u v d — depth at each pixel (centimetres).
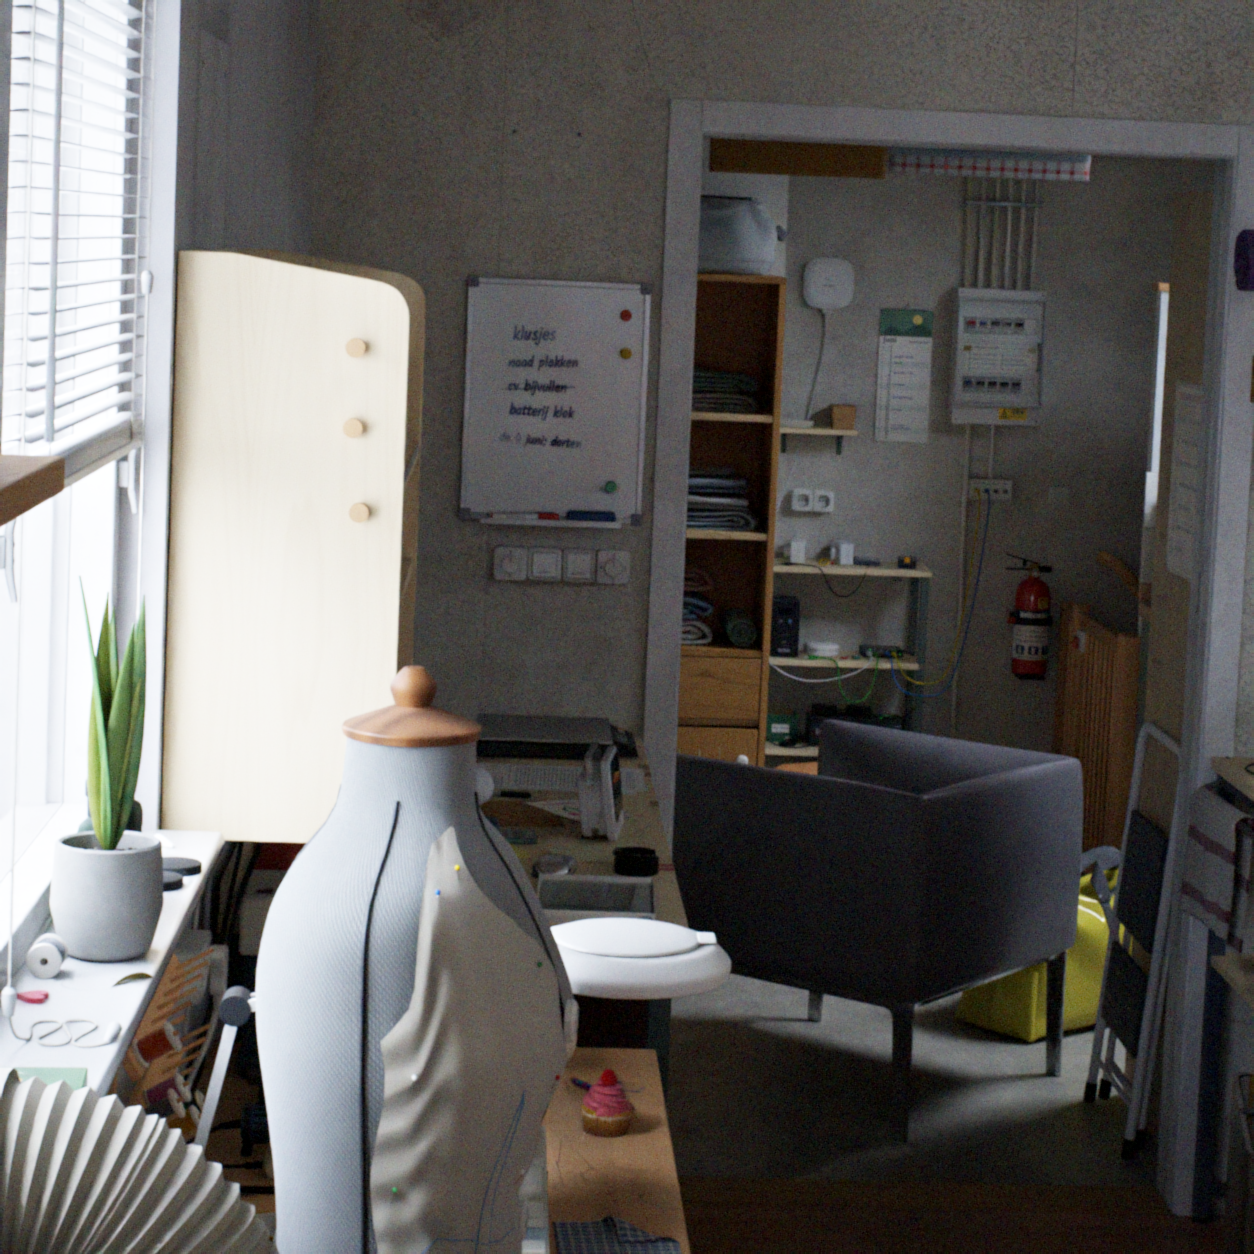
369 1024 217.0
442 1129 219.3
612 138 545.0
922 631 877.2
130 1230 183.8
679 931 264.4
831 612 898.9
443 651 551.1
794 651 879.8
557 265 546.3
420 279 545.1
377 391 330.0
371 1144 219.6
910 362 893.3
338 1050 217.6
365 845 224.0
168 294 324.8
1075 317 895.8
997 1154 601.1
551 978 228.5
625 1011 446.3
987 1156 599.4
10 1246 183.9
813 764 834.0
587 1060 392.2
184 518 330.0
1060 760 649.6
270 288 328.4
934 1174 586.3
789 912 618.8
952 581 900.3
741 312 771.5
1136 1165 597.8
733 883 626.9
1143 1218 565.0
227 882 397.6
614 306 546.4
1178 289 624.8
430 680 231.2
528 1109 224.1
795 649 879.5
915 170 703.8
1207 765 560.3
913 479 897.0
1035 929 640.2
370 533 331.3
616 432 548.4
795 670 899.7
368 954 216.1
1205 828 538.3
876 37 546.3
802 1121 617.8
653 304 548.0
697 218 547.1
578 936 260.9
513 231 545.3
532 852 445.9
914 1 546.2
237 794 332.9
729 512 748.3
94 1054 240.6
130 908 268.7
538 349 546.2
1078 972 693.0
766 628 746.7
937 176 889.7
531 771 511.6
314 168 542.2
